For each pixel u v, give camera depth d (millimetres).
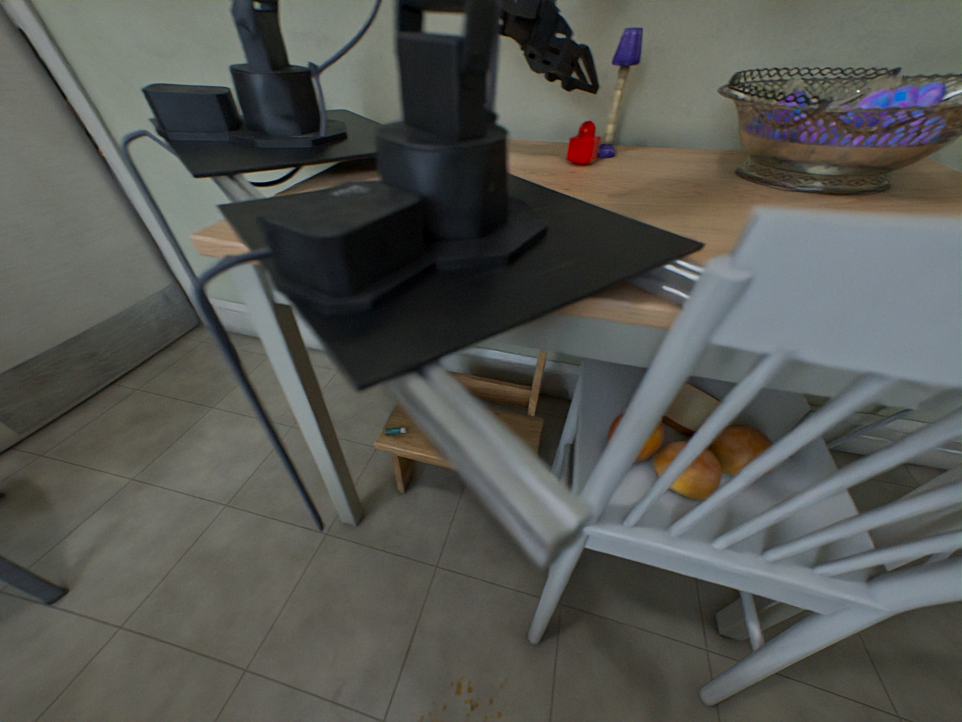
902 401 409
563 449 969
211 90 649
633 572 936
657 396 308
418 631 841
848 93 661
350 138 698
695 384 731
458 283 329
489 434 218
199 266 1456
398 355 258
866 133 528
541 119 867
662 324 386
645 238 399
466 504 1062
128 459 1161
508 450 209
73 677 793
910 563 970
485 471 200
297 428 1255
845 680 800
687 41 739
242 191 504
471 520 1028
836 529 398
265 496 1075
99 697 770
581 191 624
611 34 757
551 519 180
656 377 298
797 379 420
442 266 345
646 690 774
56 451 1181
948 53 692
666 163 736
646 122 824
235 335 1616
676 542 508
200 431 1241
